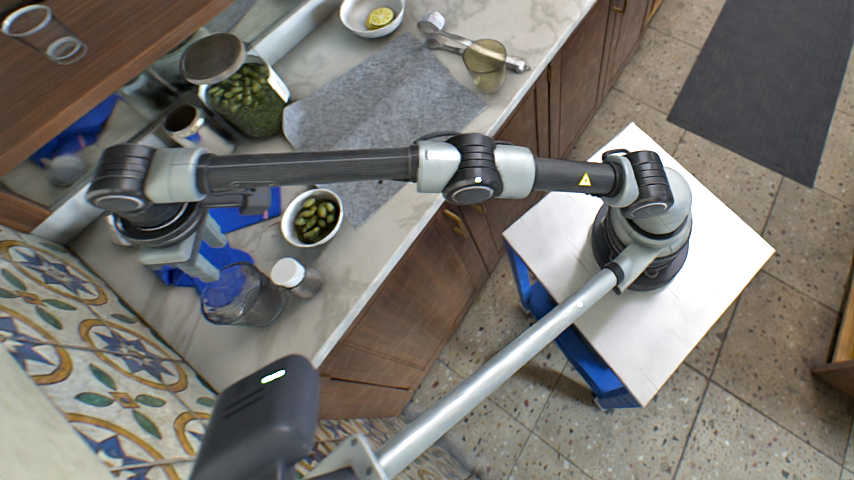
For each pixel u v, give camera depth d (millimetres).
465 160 500
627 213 639
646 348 812
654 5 2211
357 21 1093
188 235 484
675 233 730
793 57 2172
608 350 811
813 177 1851
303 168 447
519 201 1482
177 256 478
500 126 1043
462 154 503
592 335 824
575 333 1355
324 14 1107
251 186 440
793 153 1908
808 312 1588
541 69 1061
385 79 1019
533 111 1207
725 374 1491
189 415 602
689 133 1962
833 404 1446
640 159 645
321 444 806
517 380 1483
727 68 2139
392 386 1182
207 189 427
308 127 953
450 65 1043
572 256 897
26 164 738
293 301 778
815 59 2168
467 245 1210
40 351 512
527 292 1327
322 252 822
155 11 648
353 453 397
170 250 478
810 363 1506
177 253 478
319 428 867
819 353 1522
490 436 1406
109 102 802
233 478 281
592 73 1582
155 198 412
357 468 392
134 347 665
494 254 1492
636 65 2156
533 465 1368
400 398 1294
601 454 1381
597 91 1768
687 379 1483
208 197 488
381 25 1076
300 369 335
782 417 1429
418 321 1143
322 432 859
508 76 1026
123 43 618
